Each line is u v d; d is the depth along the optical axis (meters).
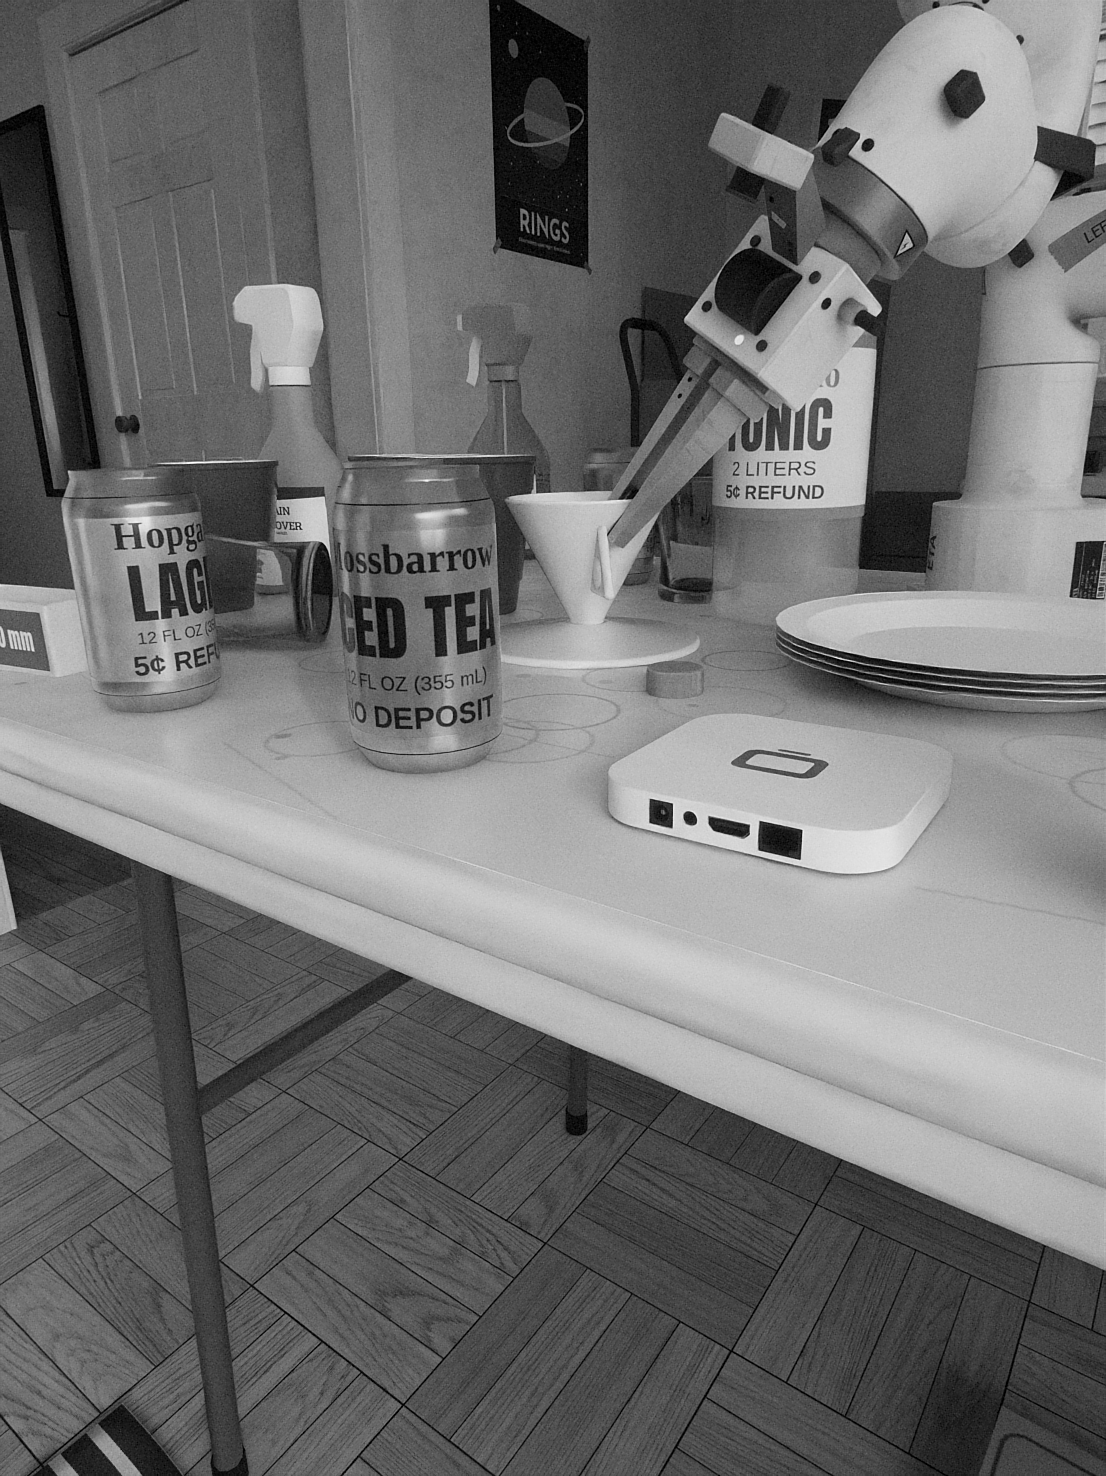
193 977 1.619
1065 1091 0.200
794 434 0.623
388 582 0.360
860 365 0.620
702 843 0.318
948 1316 0.968
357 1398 0.899
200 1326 0.755
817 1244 1.057
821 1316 0.971
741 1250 1.052
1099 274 0.626
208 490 0.708
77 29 2.830
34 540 3.811
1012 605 0.593
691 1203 1.118
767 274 0.482
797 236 0.473
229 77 2.517
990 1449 0.797
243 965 1.653
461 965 0.306
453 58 2.365
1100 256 0.621
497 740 0.432
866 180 0.458
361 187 2.192
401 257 2.306
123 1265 1.052
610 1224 1.091
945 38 0.437
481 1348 0.946
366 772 0.394
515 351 1.019
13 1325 0.983
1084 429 0.678
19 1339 0.967
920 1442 0.848
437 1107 1.289
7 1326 0.982
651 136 3.114
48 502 3.670
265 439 2.802
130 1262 1.056
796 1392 0.895
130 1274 1.040
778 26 3.319
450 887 0.298
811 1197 1.122
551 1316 0.978
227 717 0.479
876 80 0.457
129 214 2.942
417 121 2.304
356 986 1.580
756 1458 0.838
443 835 0.329
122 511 0.454
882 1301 0.986
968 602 0.604
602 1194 1.134
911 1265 1.028
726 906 0.275
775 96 0.432
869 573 0.907
